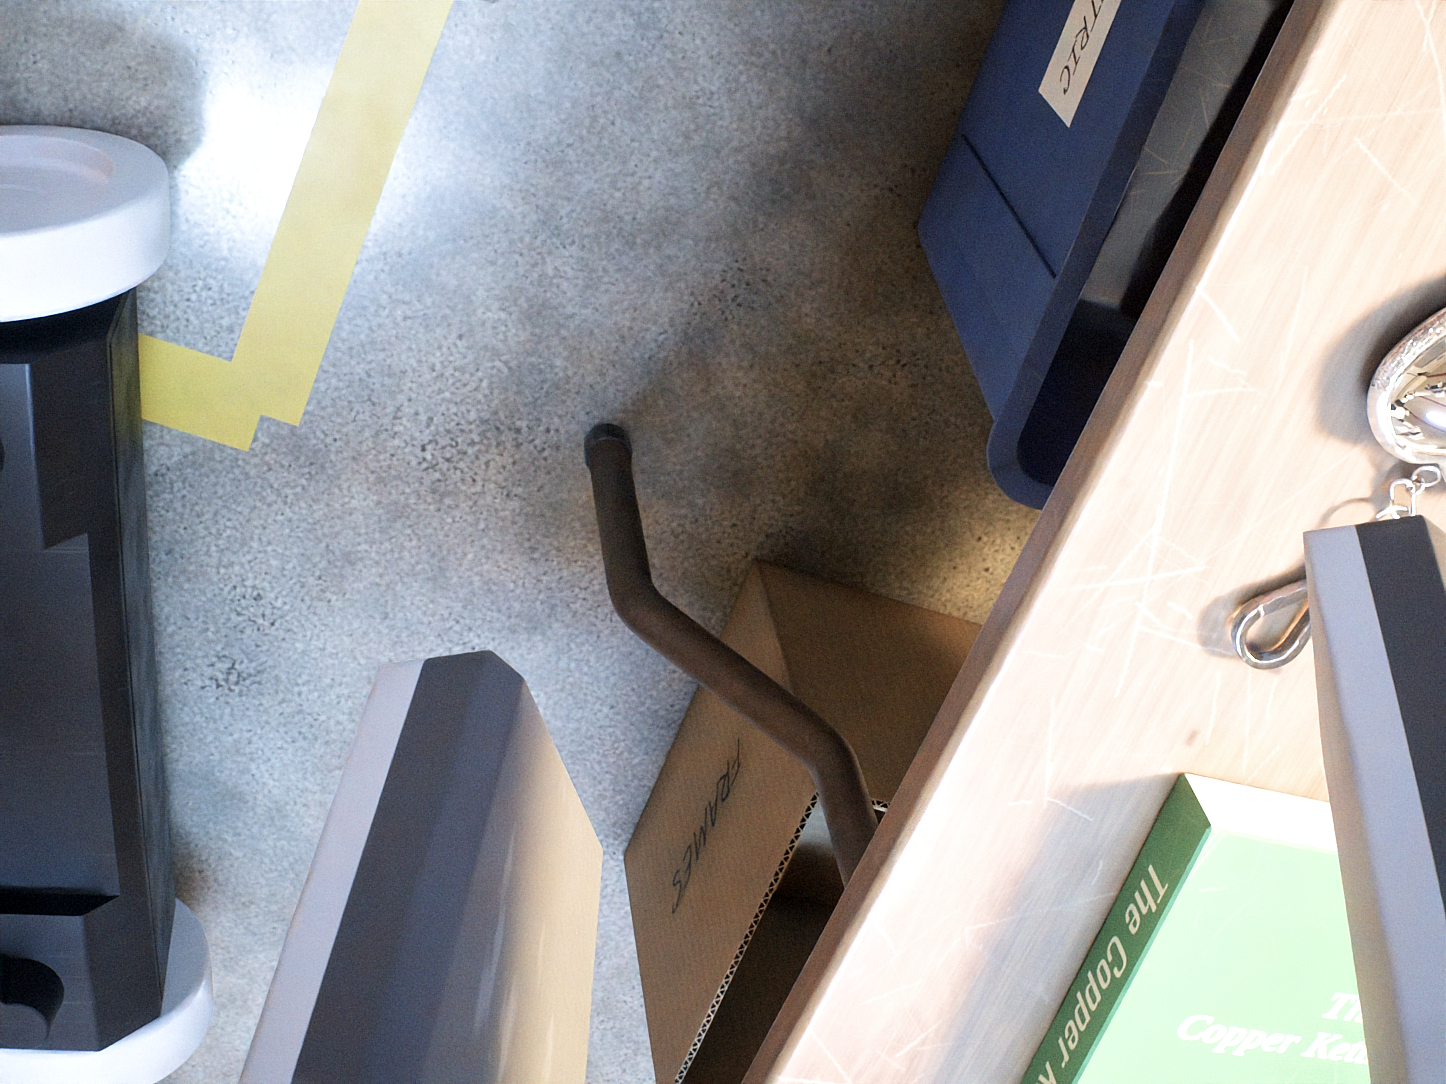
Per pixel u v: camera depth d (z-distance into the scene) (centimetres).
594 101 122.0
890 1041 57.6
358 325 126.3
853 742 120.1
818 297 129.6
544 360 129.0
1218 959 54.5
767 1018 135.7
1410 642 10.8
